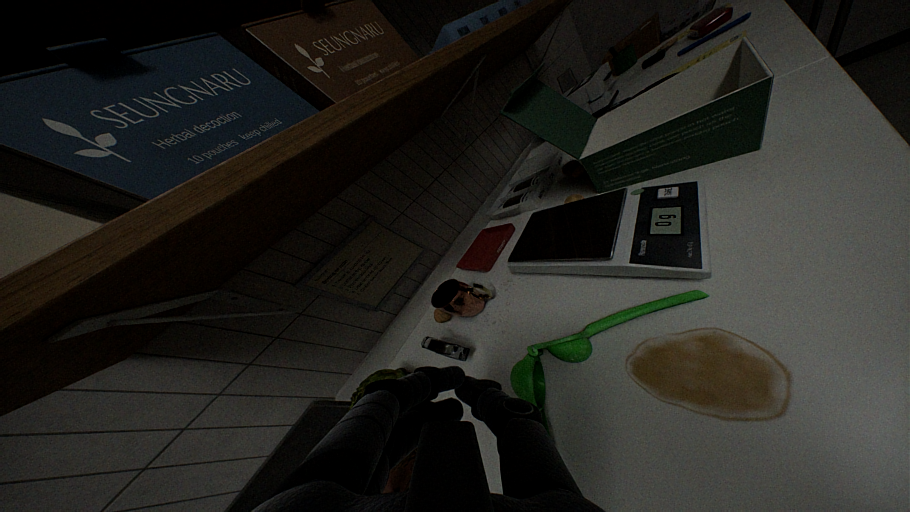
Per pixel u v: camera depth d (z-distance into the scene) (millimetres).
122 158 153
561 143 345
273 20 212
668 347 182
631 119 404
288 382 379
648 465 146
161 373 292
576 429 185
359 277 450
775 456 119
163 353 293
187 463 306
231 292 331
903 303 126
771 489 114
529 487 61
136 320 183
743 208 219
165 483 293
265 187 198
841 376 123
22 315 118
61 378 194
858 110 211
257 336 353
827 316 140
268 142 185
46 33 222
